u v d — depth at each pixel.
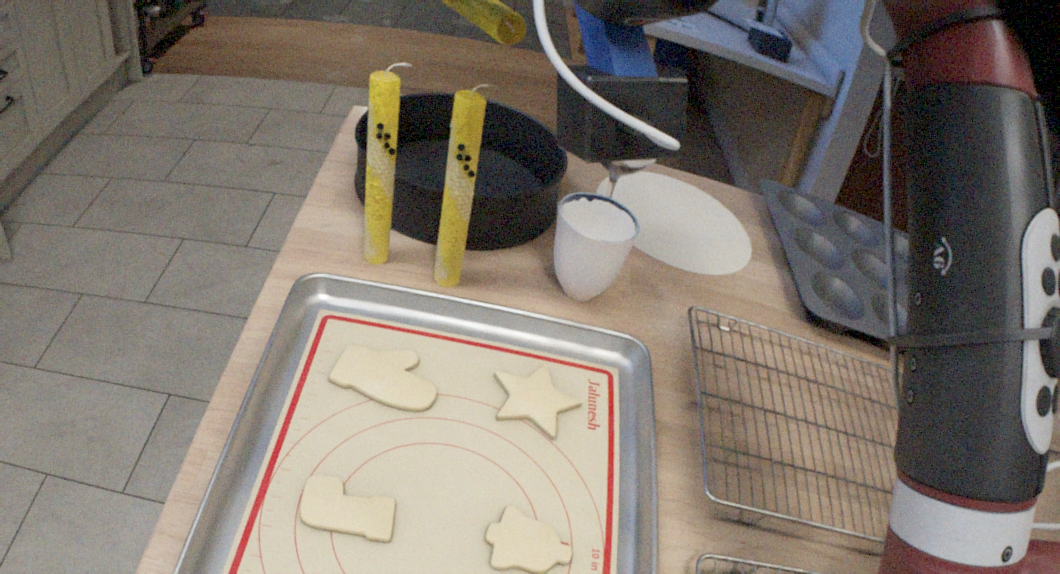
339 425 0.585
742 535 0.518
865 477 0.547
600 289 0.652
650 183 0.822
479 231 0.709
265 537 0.525
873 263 0.715
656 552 0.486
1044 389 0.184
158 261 2.144
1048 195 0.169
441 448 0.570
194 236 2.214
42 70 2.241
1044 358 0.181
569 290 0.669
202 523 0.517
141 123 2.699
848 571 0.490
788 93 1.929
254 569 0.510
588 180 0.819
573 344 0.638
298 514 0.537
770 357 0.639
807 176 1.810
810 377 0.623
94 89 2.606
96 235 2.240
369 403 0.598
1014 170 0.172
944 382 0.223
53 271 2.138
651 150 0.330
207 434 0.589
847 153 1.636
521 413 0.582
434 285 0.694
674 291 0.695
